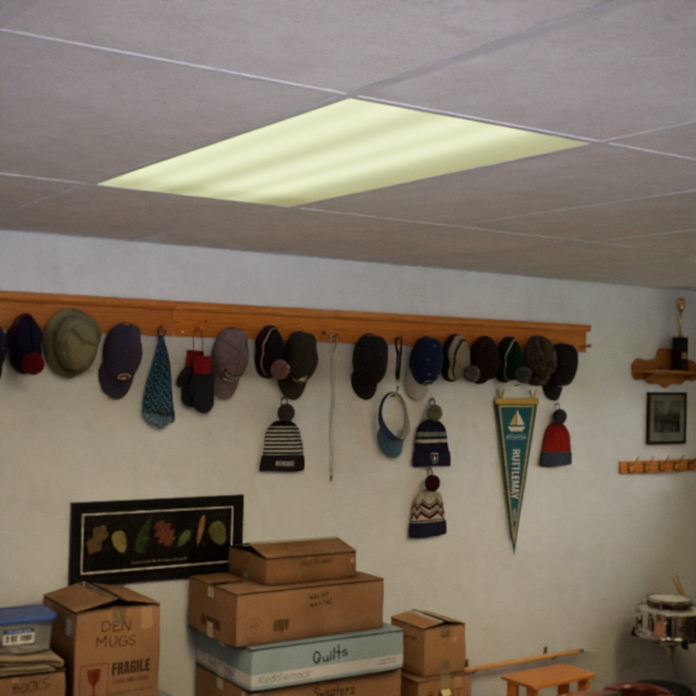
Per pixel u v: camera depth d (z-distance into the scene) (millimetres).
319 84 1841
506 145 2300
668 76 1738
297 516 4675
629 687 3763
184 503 4370
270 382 4607
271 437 4581
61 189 3028
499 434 5272
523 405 5360
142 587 4288
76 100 1994
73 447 4140
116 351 4126
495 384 5284
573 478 5564
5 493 3999
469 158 2450
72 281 4142
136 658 3871
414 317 4956
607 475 5698
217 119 2122
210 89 1892
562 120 2058
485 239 3944
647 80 1764
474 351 5122
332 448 4710
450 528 5128
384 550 4921
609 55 1631
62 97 1974
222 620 4090
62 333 4017
